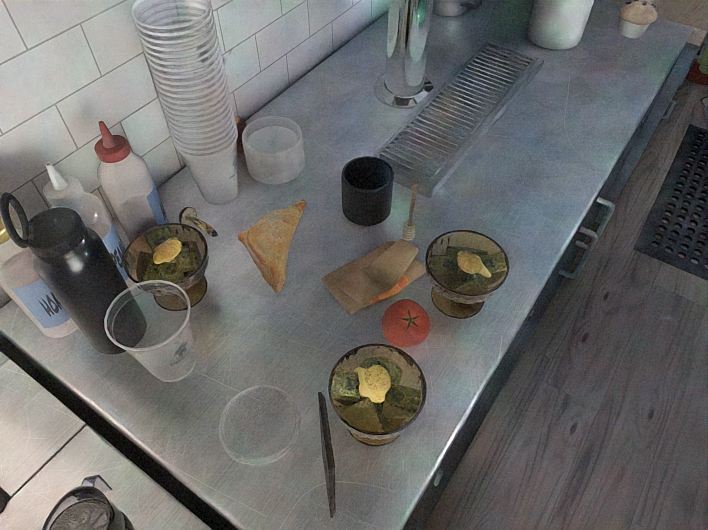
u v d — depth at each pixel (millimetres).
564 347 1788
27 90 675
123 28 746
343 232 870
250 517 608
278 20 1002
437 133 1017
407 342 707
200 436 665
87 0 686
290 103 1079
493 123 1030
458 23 1272
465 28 1258
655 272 1981
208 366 723
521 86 1081
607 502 1491
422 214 895
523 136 1020
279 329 758
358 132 1024
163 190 926
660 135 2463
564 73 1148
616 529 1450
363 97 1092
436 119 1013
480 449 1580
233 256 838
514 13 1302
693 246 2047
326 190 928
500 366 843
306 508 614
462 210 901
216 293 796
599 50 1204
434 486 823
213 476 635
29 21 640
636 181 2276
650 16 1189
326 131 1026
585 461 1560
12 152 695
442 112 1029
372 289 776
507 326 763
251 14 938
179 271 727
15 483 639
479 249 768
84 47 711
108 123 796
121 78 779
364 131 1026
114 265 658
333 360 729
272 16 984
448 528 1449
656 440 1599
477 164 971
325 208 902
